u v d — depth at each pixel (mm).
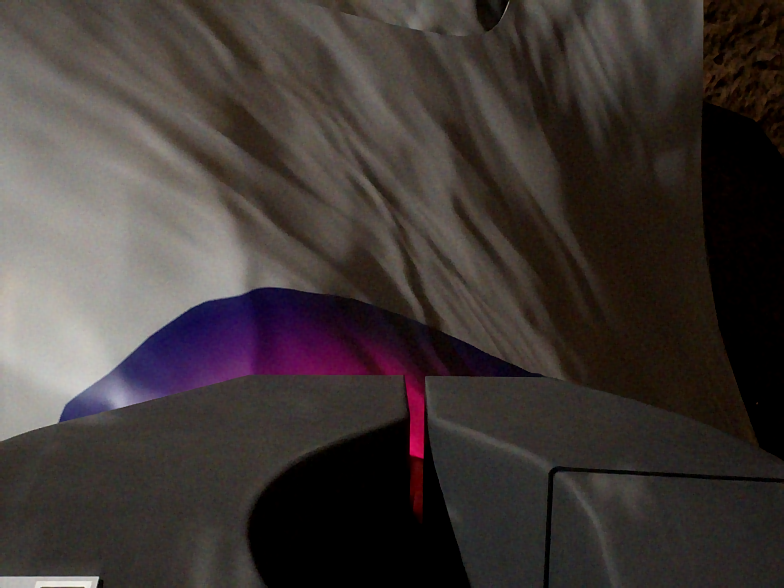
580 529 130
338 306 215
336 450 144
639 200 381
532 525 140
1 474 133
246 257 212
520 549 143
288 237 227
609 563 119
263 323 200
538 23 376
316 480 141
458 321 253
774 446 702
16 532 122
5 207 212
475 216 301
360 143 285
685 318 376
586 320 316
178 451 140
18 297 204
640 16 403
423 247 270
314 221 241
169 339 198
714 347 387
